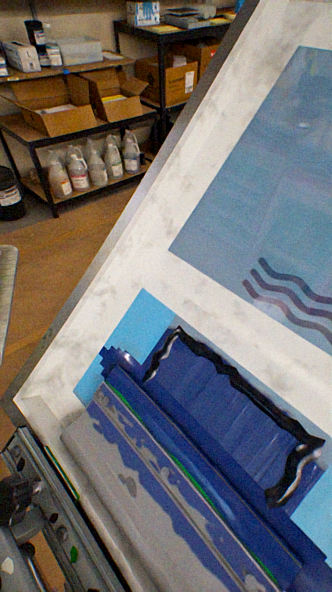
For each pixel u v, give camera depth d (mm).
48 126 2481
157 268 497
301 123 429
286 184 424
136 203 492
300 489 361
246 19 451
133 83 2953
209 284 449
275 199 427
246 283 425
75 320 515
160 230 507
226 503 378
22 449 476
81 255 2576
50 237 2728
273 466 376
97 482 442
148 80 3092
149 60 3181
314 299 383
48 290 2293
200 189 484
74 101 2769
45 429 504
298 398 374
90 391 518
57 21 2716
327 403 360
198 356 439
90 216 2971
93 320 541
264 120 454
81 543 403
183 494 396
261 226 429
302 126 428
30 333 2030
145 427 439
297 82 442
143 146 3749
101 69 2865
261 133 453
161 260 495
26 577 373
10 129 2581
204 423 421
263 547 355
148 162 3474
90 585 390
